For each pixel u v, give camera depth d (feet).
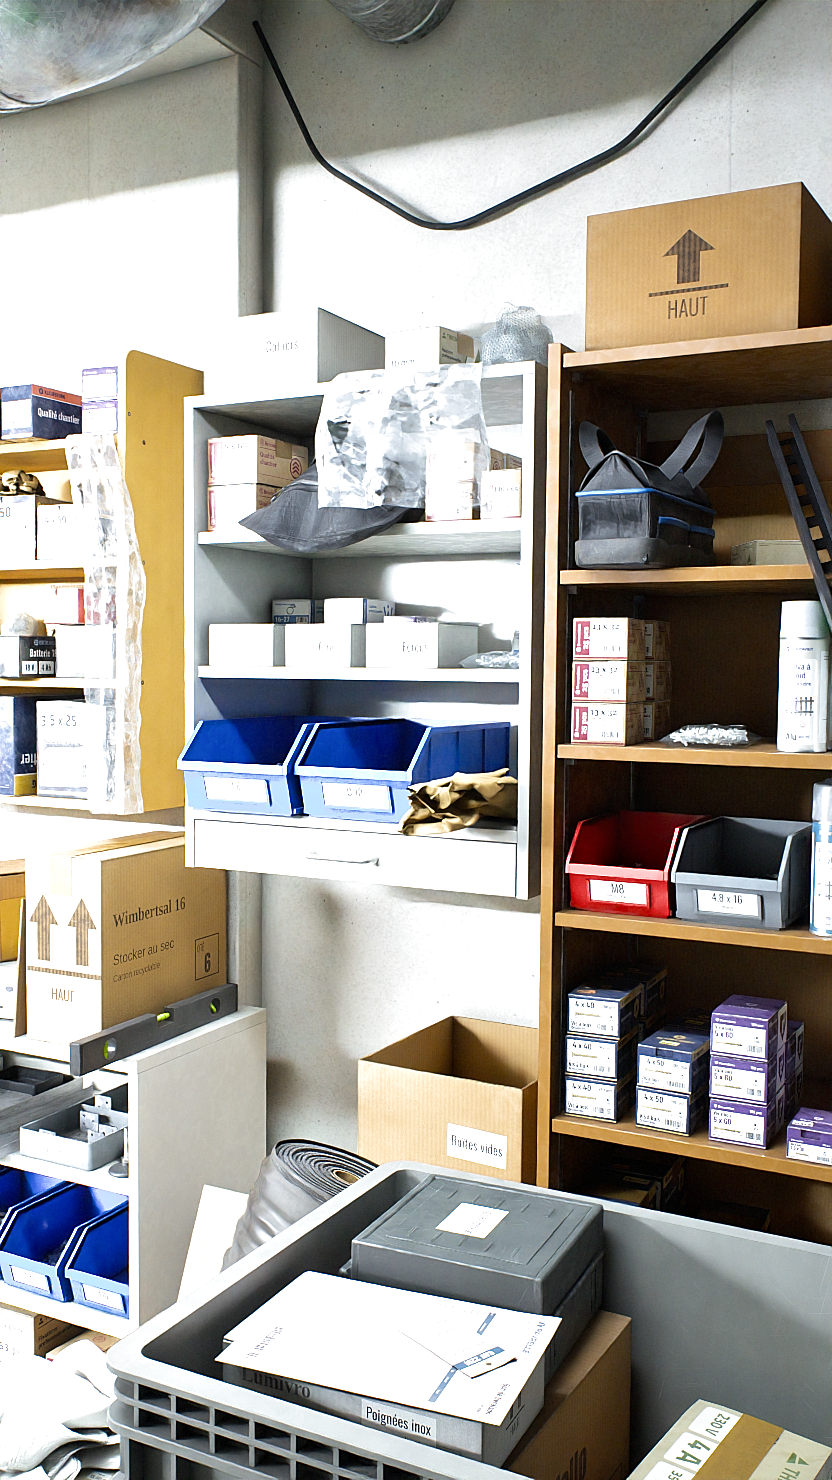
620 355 6.004
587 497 5.905
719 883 5.927
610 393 6.728
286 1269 5.019
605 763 6.858
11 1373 5.667
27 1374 5.687
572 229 7.439
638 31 7.211
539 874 6.547
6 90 5.698
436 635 6.669
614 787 6.994
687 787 7.253
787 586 6.234
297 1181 5.985
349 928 8.340
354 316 8.107
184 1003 7.750
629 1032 6.447
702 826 6.362
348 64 8.040
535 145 7.515
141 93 8.438
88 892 7.343
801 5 6.814
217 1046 7.870
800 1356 5.041
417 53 7.825
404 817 6.186
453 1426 4.153
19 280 8.983
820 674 5.783
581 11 7.353
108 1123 8.123
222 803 7.108
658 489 5.881
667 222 6.032
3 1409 5.161
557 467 6.160
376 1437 3.787
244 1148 8.155
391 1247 4.927
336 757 7.173
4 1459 5.094
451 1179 5.580
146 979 7.687
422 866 6.684
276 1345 4.466
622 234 6.135
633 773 7.240
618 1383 5.154
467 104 7.694
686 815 6.769
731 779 7.139
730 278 5.910
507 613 7.715
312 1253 5.181
